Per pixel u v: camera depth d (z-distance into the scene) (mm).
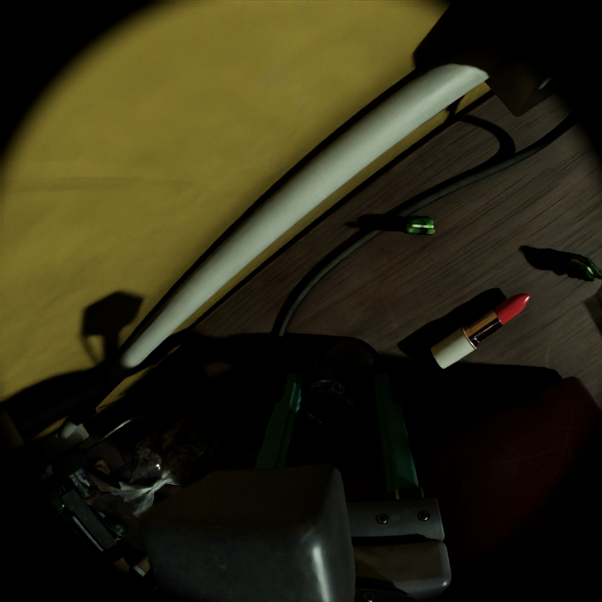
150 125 56
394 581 66
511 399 190
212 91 58
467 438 181
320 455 271
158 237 105
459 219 182
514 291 177
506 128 154
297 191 116
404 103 92
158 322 165
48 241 63
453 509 130
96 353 175
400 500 98
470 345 180
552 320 168
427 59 88
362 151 104
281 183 130
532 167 153
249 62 55
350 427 251
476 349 195
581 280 154
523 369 183
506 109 150
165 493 551
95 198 64
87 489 849
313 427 254
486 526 105
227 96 62
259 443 300
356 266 218
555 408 144
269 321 258
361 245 209
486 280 183
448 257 191
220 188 102
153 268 126
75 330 122
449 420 214
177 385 424
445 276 194
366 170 185
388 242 205
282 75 65
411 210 188
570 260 154
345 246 218
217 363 295
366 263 214
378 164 187
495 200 169
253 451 353
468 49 77
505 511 106
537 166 151
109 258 93
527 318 176
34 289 74
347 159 106
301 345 251
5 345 83
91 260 86
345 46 64
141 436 518
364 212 207
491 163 164
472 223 179
